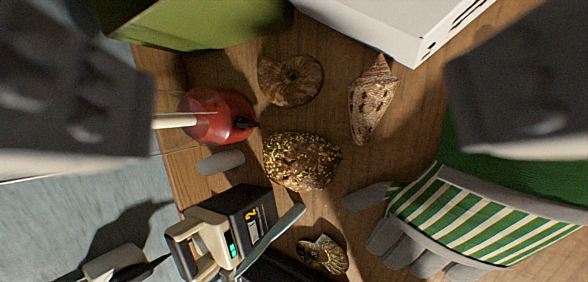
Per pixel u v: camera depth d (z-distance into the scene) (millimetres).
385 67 151
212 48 256
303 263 323
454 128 143
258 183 317
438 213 142
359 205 197
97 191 266
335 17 135
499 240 125
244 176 331
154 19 172
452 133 144
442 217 140
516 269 168
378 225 198
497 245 128
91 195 262
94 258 277
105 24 213
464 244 137
